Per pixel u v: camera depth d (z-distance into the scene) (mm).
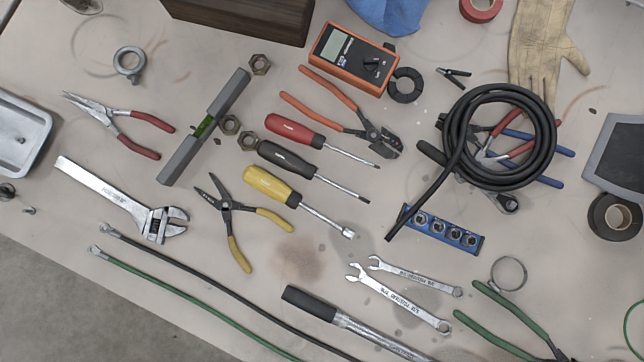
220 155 796
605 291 775
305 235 783
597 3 821
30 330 1529
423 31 817
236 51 813
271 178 766
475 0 822
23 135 795
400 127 801
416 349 766
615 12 820
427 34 816
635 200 742
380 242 782
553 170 794
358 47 777
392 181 792
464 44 814
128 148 797
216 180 783
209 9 739
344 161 795
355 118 802
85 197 789
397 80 808
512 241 782
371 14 786
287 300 751
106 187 781
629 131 784
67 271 1547
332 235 783
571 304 773
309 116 792
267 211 776
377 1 783
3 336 1527
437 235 775
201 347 1524
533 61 808
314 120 802
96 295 1539
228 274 777
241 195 790
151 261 779
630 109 804
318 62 779
